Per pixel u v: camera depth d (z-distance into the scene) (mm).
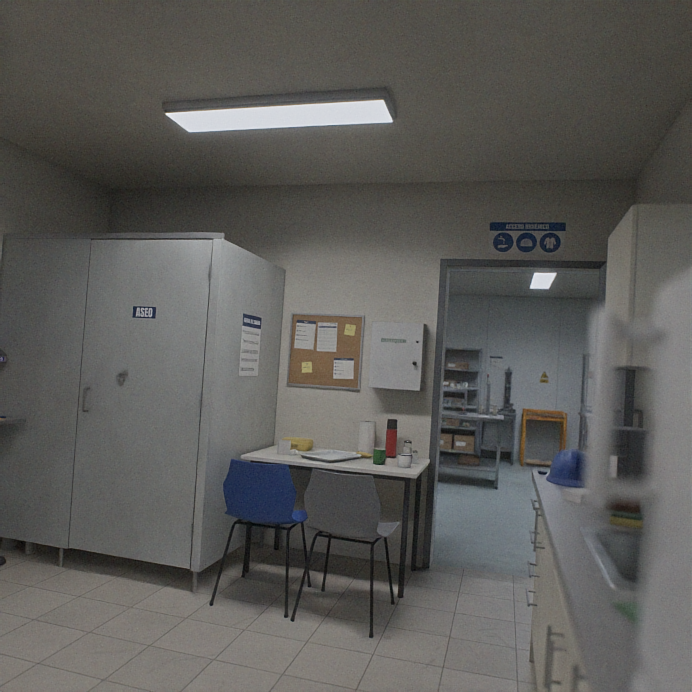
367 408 4237
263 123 3201
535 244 3991
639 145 3298
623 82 2616
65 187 4378
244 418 3870
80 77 2900
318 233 4397
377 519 3029
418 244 4200
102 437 3579
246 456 3733
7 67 2830
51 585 3323
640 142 3256
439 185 4182
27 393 3738
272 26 2363
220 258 3433
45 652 2575
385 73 2690
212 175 4360
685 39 2249
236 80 2846
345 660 2700
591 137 3239
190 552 3391
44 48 2631
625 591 1238
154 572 3647
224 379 3563
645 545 555
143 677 2435
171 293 3504
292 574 3779
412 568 3999
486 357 9884
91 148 3923
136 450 3514
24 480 3713
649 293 2213
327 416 4311
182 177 4452
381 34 2373
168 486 3448
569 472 2495
